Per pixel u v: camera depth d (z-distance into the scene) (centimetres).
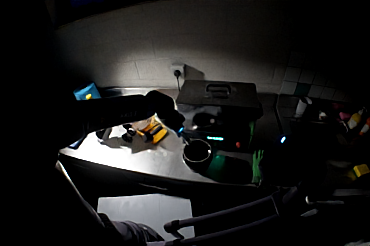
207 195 88.4
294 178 19.8
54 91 135.9
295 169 19.6
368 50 60.7
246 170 73.2
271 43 77.3
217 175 72.8
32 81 130.1
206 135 76.7
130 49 94.7
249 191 76.2
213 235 29.8
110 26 83.9
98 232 33.9
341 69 74.2
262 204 32.0
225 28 77.0
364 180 59.4
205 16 74.2
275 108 104.7
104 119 26.3
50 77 122.3
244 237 123.4
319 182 19.6
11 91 147.8
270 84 95.7
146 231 62.0
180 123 47.0
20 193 133.7
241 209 32.2
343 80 78.5
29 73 121.9
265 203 31.9
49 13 77.2
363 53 63.1
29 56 105.9
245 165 75.1
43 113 125.0
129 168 78.4
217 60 91.8
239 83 73.6
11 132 15.2
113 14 78.1
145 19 79.3
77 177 152.6
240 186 68.9
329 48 69.1
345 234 105.1
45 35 89.8
